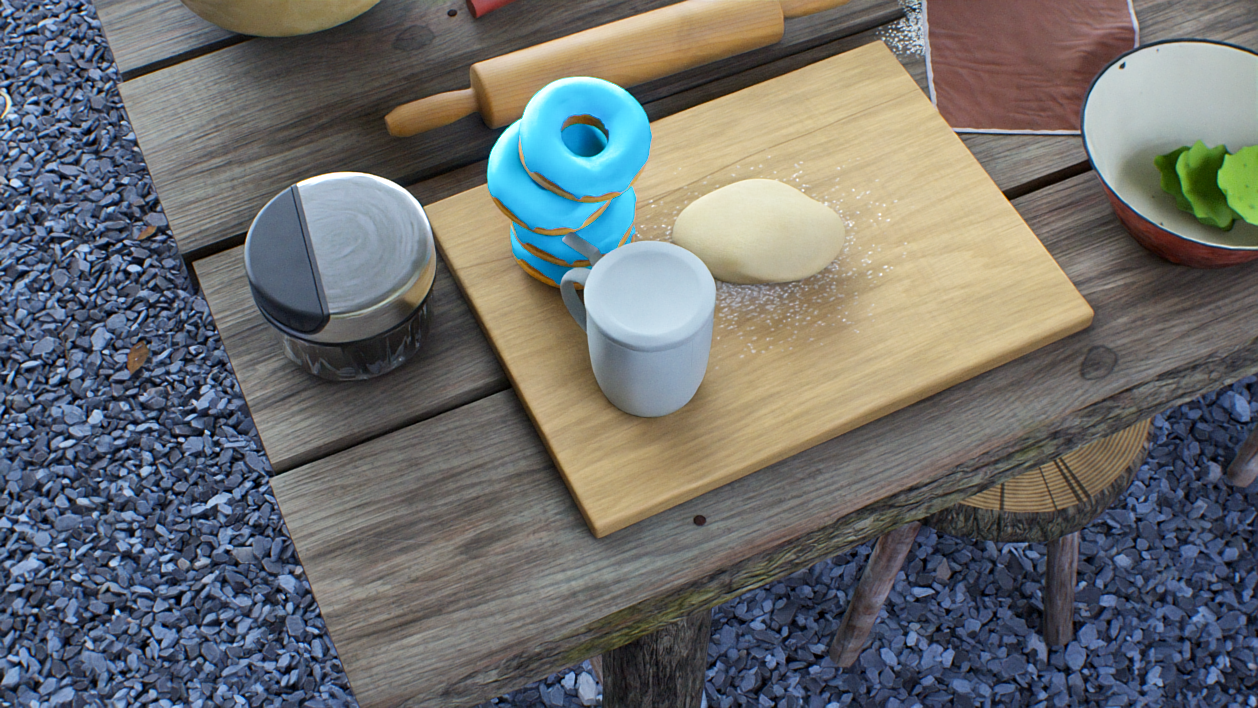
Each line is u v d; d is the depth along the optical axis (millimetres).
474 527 1253
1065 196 1417
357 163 1441
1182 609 2031
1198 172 1386
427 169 1438
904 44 1513
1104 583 2055
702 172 1406
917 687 1981
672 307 1203
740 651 2012
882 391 1289
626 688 1569
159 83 1494
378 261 1259
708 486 1256
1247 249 1285
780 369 1301
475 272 1352
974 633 2017
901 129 1431
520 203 1261
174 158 1447
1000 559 2075
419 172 1437
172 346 2278
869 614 1908
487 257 1360
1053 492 1618
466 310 1358
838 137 1426
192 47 1517
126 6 1548
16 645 2019
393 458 1284
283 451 1289
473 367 1329
